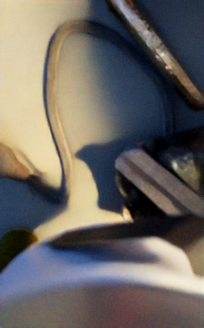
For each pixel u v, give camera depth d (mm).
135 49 153
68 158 179
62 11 152
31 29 156
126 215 165
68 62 161
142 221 61
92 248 73
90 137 178
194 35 153
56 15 152
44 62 162
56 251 76
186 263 69
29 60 162
